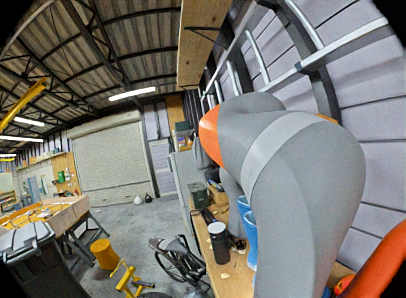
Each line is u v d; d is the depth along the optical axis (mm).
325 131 67
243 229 600
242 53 768
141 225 2595
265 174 93
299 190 58
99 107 3688
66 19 568
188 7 513
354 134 253
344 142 54
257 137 121
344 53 139
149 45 2162
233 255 489
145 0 1084
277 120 111
